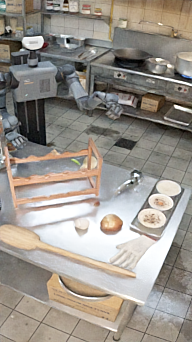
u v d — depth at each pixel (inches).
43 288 72.10
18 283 72.62
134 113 141.96
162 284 82.79
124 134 140.62
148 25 132.93
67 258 52.57
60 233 56.76
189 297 79.70
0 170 68.78
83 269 51.03
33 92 79.26
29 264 77.20
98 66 129.37
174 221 60.53
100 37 146.10
